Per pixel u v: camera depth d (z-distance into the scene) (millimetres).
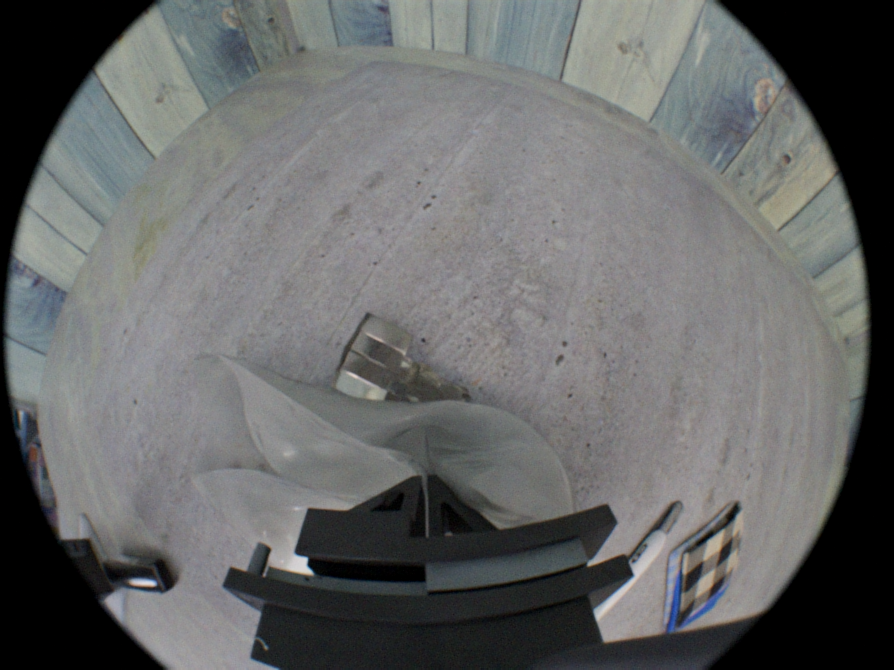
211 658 99
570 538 56
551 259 247
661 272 244
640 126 346
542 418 204
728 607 99
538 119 326
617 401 205
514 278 241
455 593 51
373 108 339
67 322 250
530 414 205
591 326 226
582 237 255
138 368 219
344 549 58
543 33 310
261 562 54
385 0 333
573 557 52
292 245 258
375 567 61
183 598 132
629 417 200
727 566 121
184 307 241
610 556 162
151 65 202
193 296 245
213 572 152
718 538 134
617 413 202
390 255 250
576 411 204
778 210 257
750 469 167
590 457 192
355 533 63
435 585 50
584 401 207
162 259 267
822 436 148
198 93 374
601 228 260
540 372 215
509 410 207
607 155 303
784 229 269
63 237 217
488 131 311
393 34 424
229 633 125
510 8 285
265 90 417
